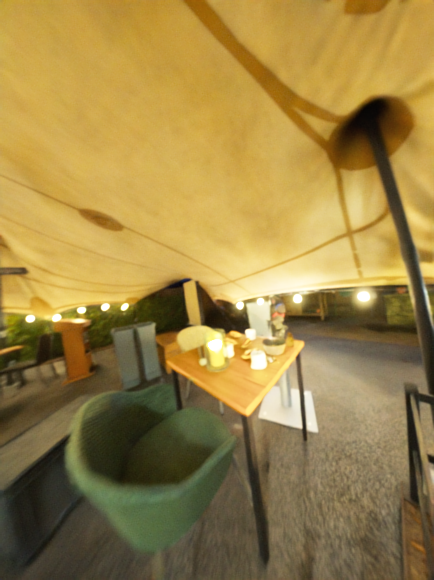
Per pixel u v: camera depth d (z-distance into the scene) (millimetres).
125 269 2985
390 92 513
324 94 524
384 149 631
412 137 607
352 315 3763
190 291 5023
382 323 2804
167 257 2087
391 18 344
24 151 785
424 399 513
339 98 535
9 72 469
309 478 699
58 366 2989
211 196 1009
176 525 326
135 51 428
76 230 1756
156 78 491
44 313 3156
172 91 524
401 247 624
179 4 347
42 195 1187
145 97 543
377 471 668
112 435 562
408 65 411
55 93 528
